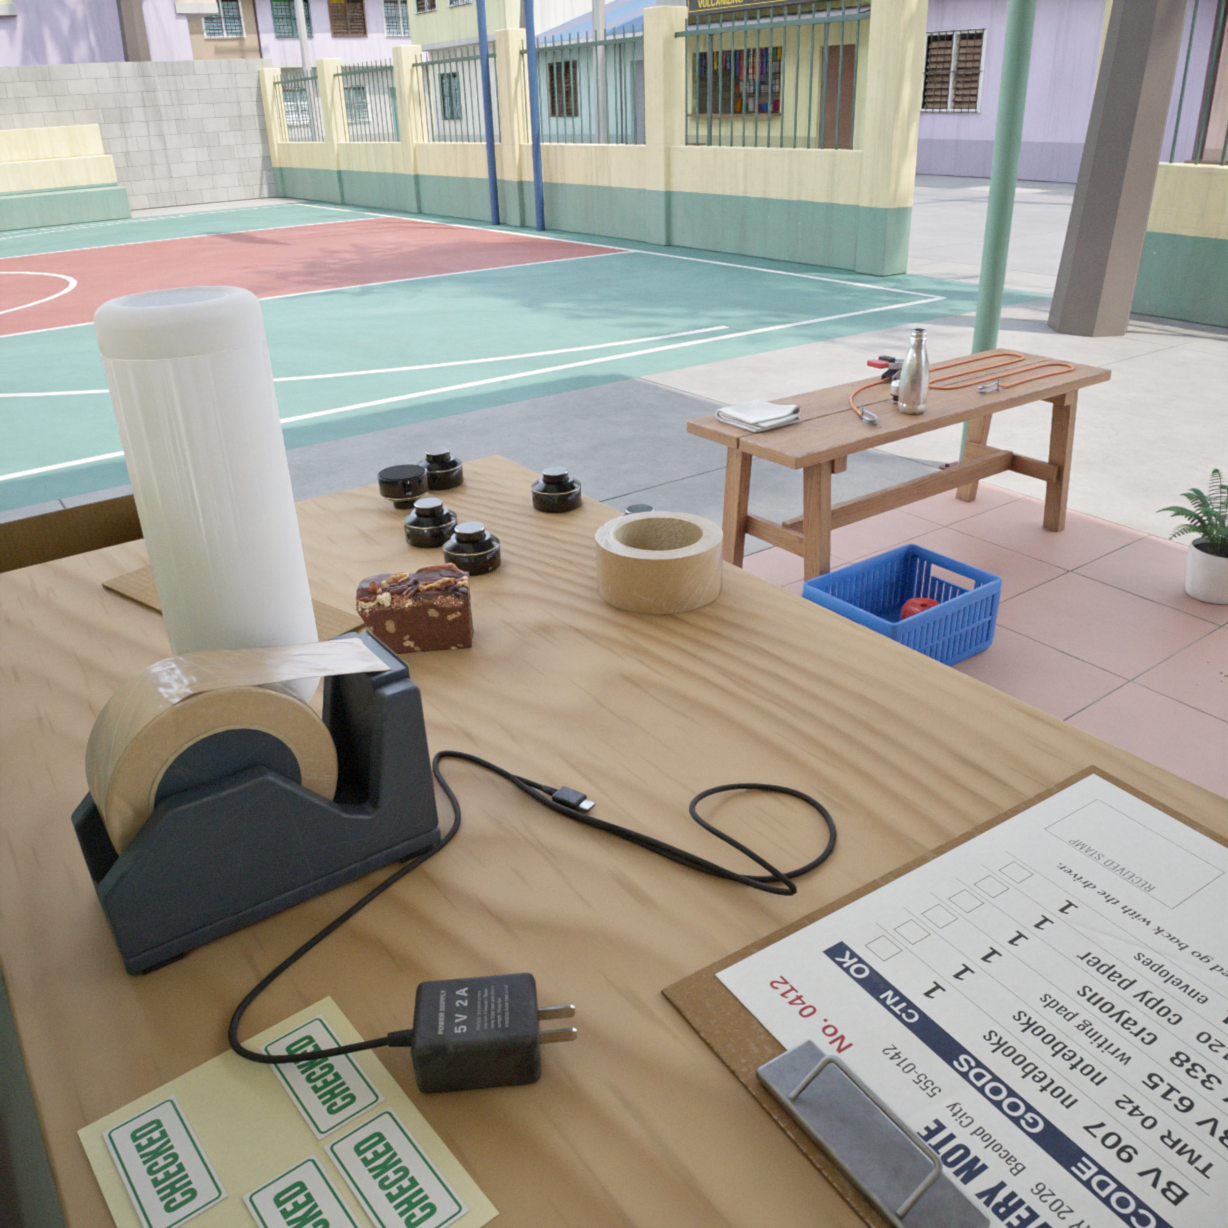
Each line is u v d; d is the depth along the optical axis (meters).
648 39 8.210
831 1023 0.445
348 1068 0.433
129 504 1.368
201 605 0.559
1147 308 5.656
